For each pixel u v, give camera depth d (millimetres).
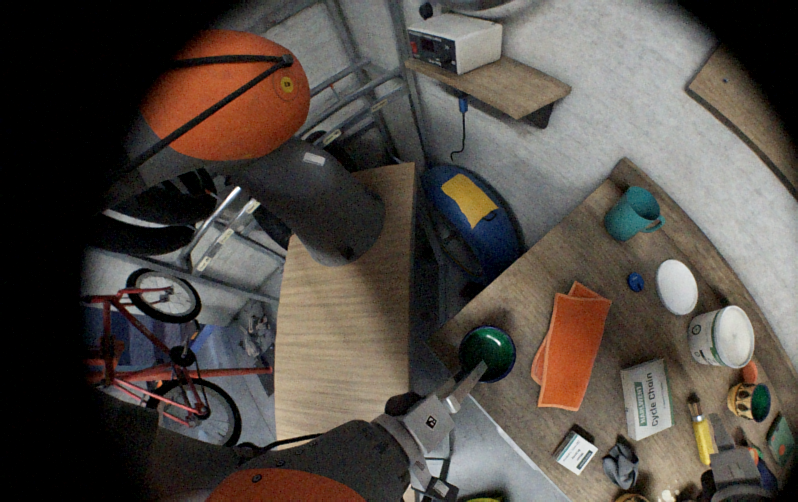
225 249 1055
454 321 409
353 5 500
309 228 379
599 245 417
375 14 495
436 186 756
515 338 395
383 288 481
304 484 119
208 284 664
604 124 368
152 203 327
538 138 547
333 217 388
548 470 341
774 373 292
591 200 439
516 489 1089
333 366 456
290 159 292
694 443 314
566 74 338
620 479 291
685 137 255
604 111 345
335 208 378
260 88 137
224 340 1430
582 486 327
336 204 375
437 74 386
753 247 254
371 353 455
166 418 1330
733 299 331
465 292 1314
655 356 363
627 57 230
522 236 1062
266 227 792
